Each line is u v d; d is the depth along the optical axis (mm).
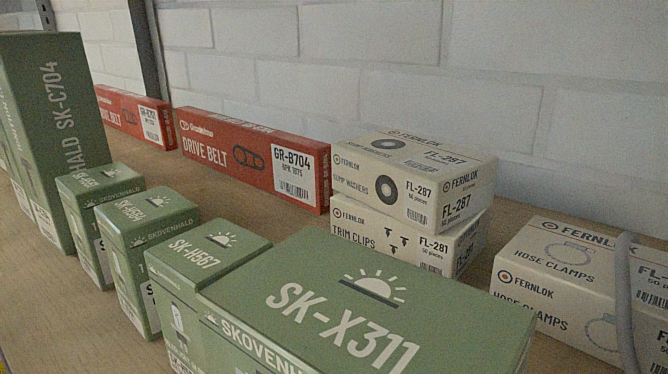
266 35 667
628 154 379
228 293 158
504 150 460
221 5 729
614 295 235
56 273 344
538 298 262
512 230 393
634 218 391
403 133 391
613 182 397
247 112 768
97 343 269
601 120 385
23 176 372
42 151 335
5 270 350
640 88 360
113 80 1164
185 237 228
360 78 567
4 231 414
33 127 326
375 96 555
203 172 555
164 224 254
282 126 711
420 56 492
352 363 126
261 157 472
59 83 334
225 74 781
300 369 126
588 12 366
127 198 278
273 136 445
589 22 368
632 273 253
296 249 186
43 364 254
